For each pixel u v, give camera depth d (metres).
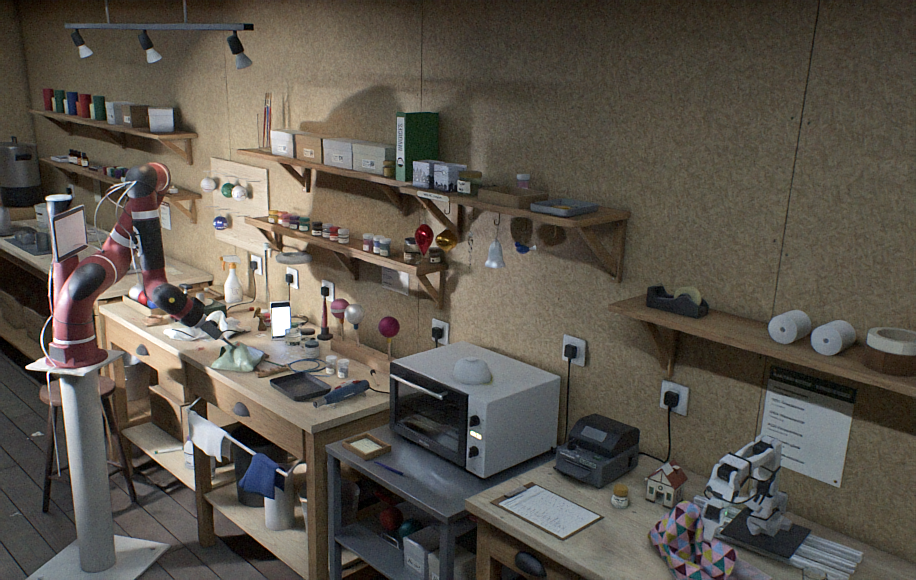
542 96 2.557
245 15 3.677
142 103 4.577
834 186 1.977
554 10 2.468
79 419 3.200
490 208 2.463
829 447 2.099
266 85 3.658
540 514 2.156
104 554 3.389
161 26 2.811
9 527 3.719
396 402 2.759
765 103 2.061
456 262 2.974
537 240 2.676
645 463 2.445
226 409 3.178
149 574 3.406
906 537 2.007
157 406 4.075
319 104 3.401
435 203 2.999
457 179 2.646
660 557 1.994
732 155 2.146
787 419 2.166
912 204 1.865
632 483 2.330
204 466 3.487
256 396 2.969
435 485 2.497
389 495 3.543
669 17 2.206
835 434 2.082
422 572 2.580
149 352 3.615
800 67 1.986
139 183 2.980
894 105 1.856
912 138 1.842
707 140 2.188
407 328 3.248
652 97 2.283
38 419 4.769
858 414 2.034
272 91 3.633
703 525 1.926
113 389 3.726
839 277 2.007
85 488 3.282
